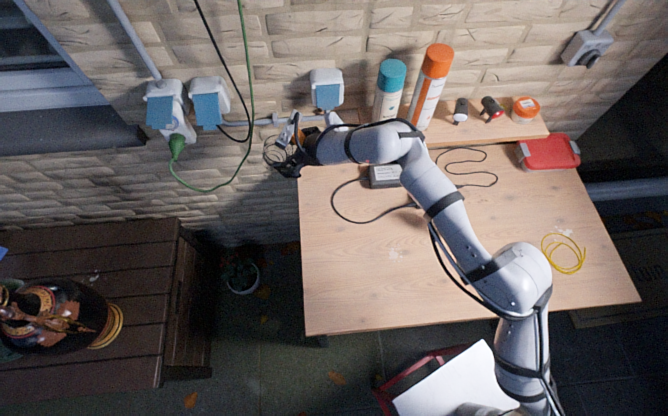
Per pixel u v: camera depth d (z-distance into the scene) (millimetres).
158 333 1131
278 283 1802
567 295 935
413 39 787
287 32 739
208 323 1616
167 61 776
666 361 1635
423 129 925
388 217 1043
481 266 517
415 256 985
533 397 595
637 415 1532
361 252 990
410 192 594
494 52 843
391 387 1579
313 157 717
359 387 1579
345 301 925
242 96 894
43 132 936
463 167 1129
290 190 1374
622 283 951
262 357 1636
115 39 715
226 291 1782
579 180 1107
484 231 1022
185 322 1360
